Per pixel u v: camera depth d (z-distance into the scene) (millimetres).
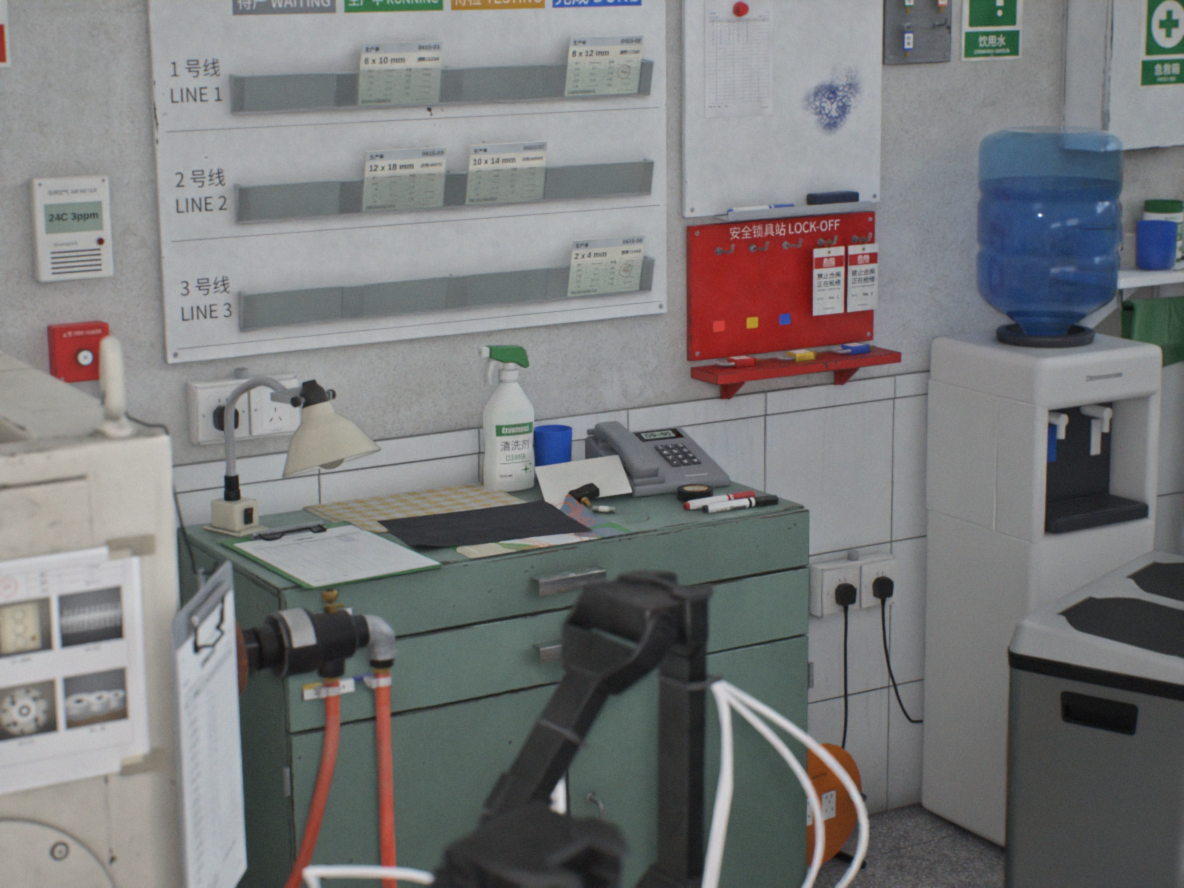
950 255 4435
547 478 3865
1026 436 4154
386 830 2576
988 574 4294
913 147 4343
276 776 3423
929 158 4368
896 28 4254
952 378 4321
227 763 2253
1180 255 4628
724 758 1877
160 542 2085
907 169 4345
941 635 4441
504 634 3519
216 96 3601
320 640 2462
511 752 3563
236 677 2288
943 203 4404
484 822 1800
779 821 3863
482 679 3513
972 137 4412
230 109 3617
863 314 4331
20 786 2056
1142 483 4305
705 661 1890
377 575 3375
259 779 3488
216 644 2206
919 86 4325
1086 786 3639
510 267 3924
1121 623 3680
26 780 2057
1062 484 4322
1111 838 3628
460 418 3944
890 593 4402
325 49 3681
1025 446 4160
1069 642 3617
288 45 3648
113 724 2091
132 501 2064
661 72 4011
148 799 2124
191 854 2118
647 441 4013
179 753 2077
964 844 4415
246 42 3611
